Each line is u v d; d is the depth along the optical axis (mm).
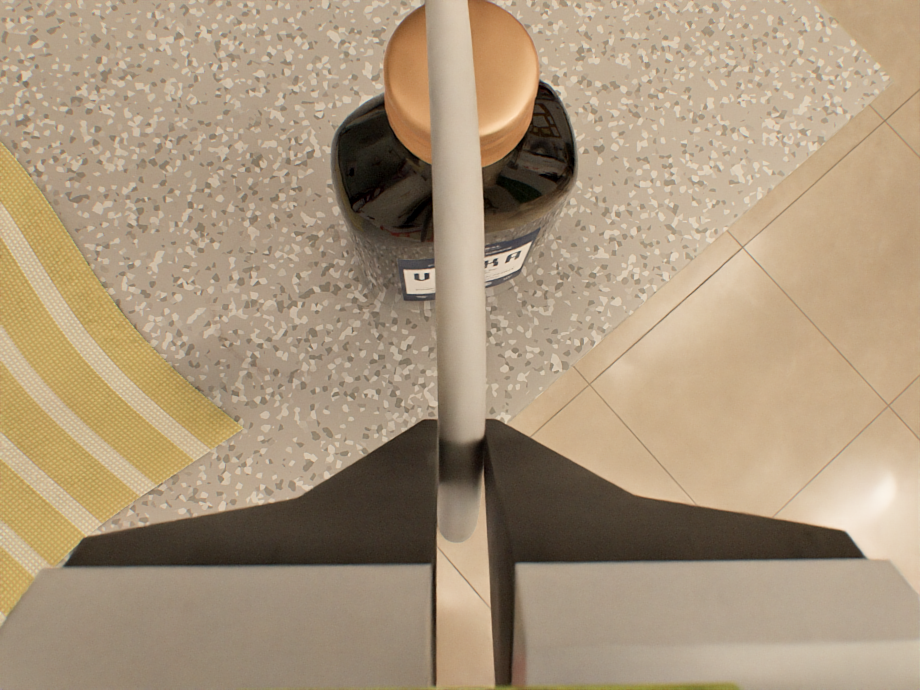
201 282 288
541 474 106
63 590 72
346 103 300
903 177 1272
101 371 280
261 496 278
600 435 1189
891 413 1215
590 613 71
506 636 86
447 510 139
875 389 1219
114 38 300
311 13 305
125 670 64
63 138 293
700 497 1183
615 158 302
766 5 314
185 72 299
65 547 271
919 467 1204
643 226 299
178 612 70
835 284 1240
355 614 70
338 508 93
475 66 155
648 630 69
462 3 135
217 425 279
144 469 276
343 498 96
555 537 85
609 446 1188
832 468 1198
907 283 1246
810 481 1194
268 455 280
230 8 304
